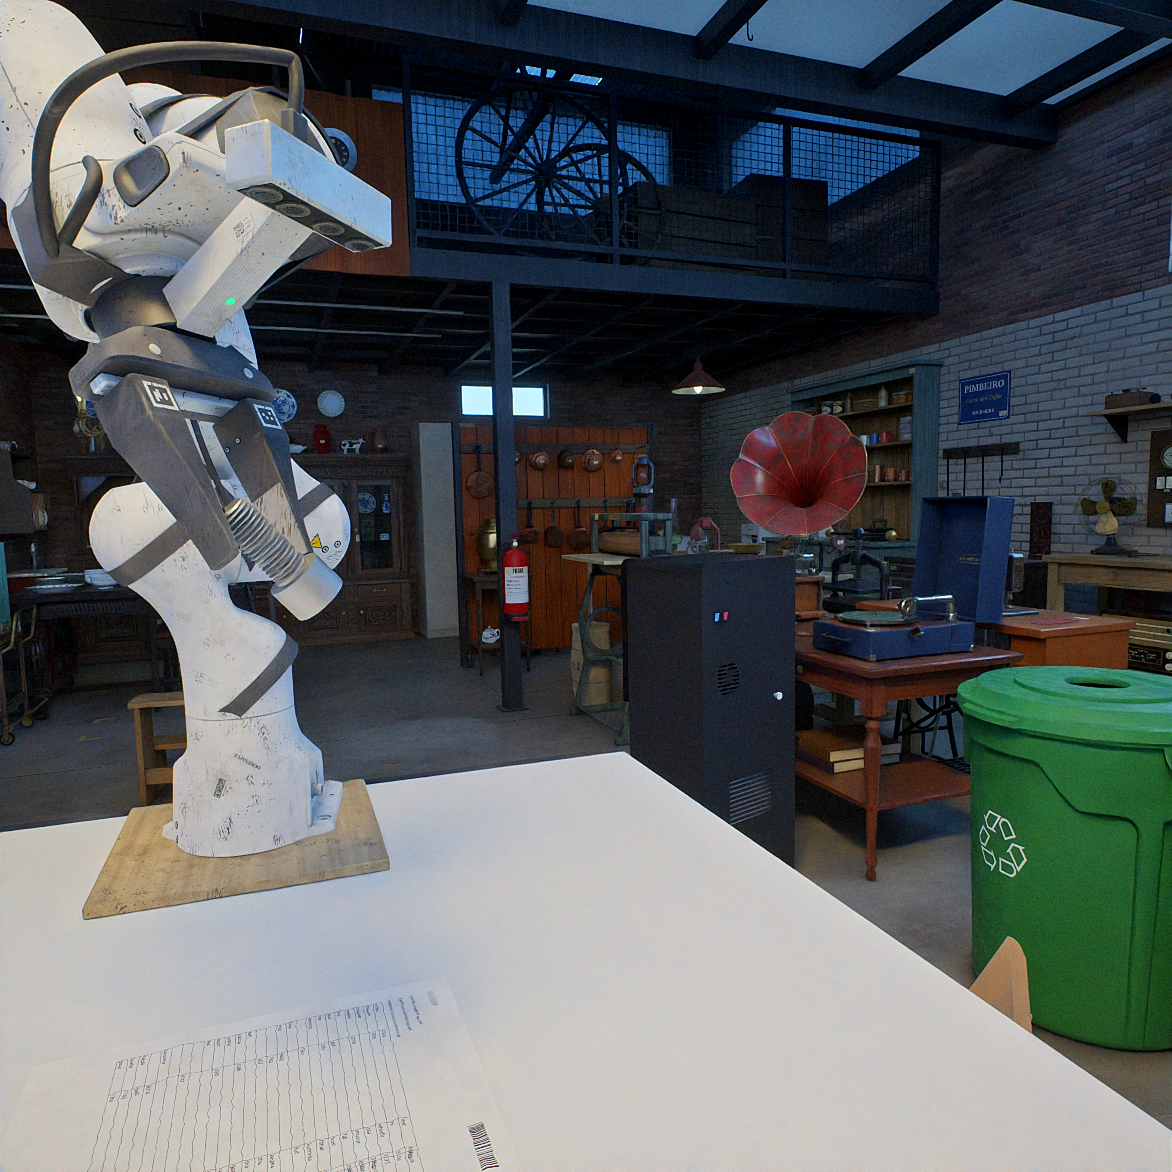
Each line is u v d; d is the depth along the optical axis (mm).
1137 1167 455
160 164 393
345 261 4354
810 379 7127
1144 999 1732
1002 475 5318
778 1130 488
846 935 704
